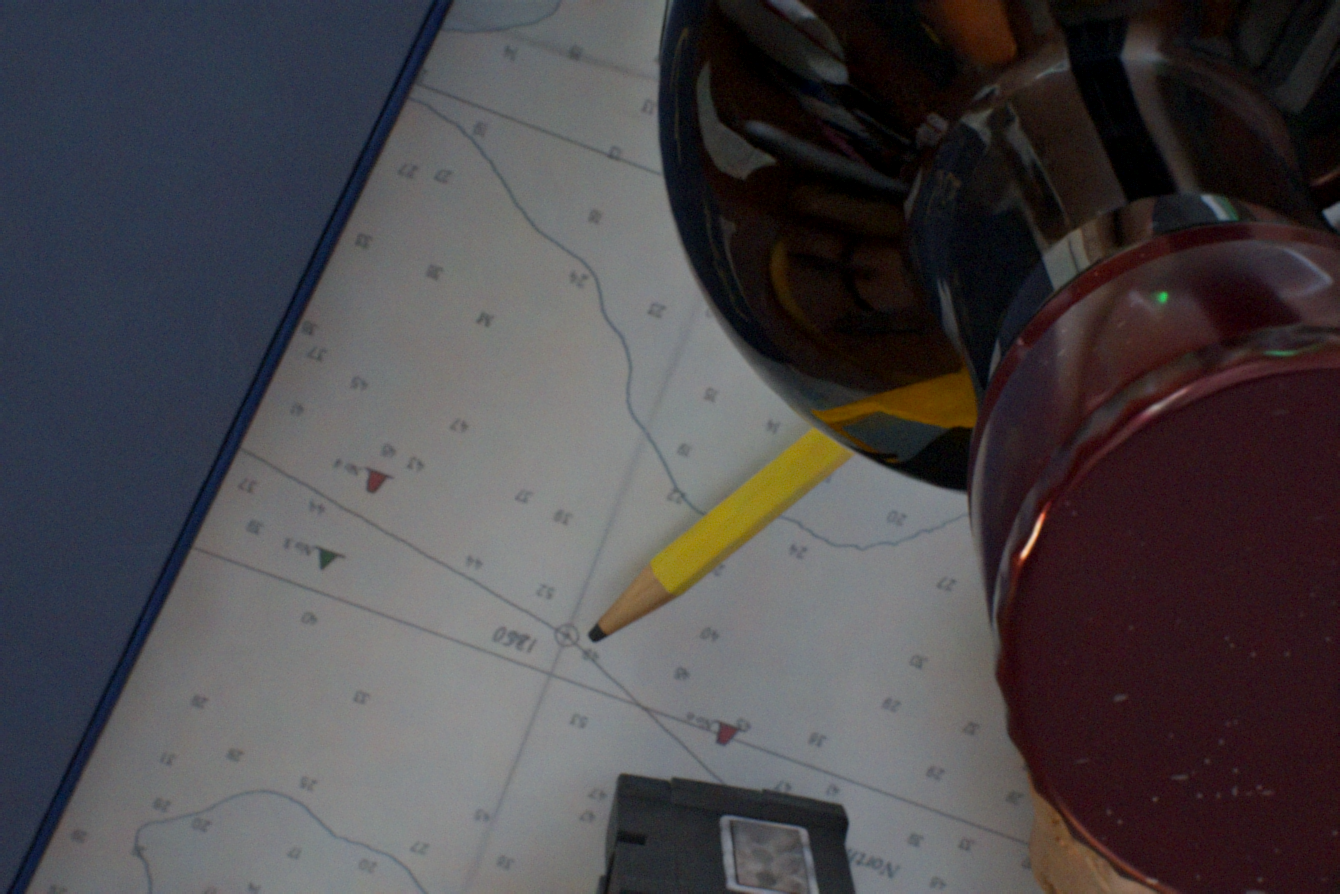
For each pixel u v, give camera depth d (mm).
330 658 477
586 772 483
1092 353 154
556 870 489
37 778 462
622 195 451
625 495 467
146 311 437
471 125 448
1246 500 143
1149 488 143
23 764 461
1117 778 148
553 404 462
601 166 450
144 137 428
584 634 475
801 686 477
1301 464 143
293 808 486
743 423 463
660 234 453
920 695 477
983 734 479
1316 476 143
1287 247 160
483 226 453
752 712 479
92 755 484
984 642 474
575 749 482
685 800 469
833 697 478
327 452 466
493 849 488
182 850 489
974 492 165
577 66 445
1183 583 145
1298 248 160
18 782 462
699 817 465
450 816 486
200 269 434
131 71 425
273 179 430
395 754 483
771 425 463
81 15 422
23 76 425
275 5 421
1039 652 146
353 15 421
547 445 465
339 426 464
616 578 472
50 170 430
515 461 466
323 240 433
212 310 436
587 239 454
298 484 468
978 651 474
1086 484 143
